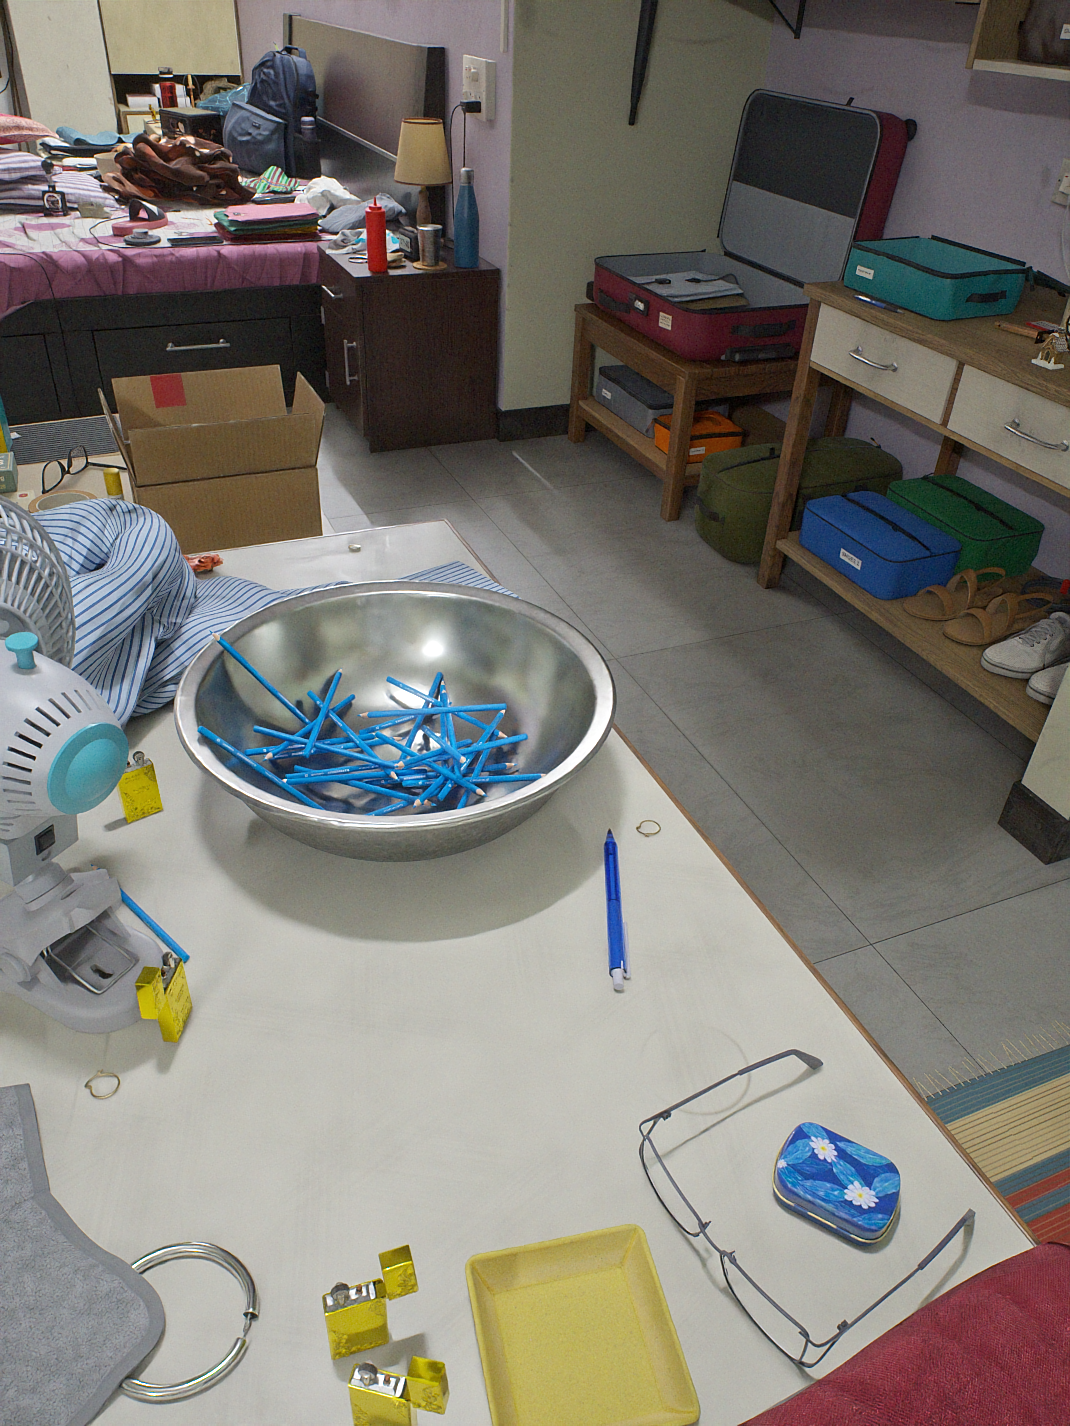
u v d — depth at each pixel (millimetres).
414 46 3242
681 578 2659
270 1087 572
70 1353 456
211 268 3230
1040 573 2462
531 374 3293
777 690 2257
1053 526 2449
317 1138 549
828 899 1749
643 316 2837
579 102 2899
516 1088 578
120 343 3231
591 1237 492
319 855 722
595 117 2938
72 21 5441
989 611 2246
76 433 2063
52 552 577
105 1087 568
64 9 5402
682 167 3116
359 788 760
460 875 711
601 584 2616
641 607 2529
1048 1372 388
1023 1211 1311
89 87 5622
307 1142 547
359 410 3194
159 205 3749
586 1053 599
